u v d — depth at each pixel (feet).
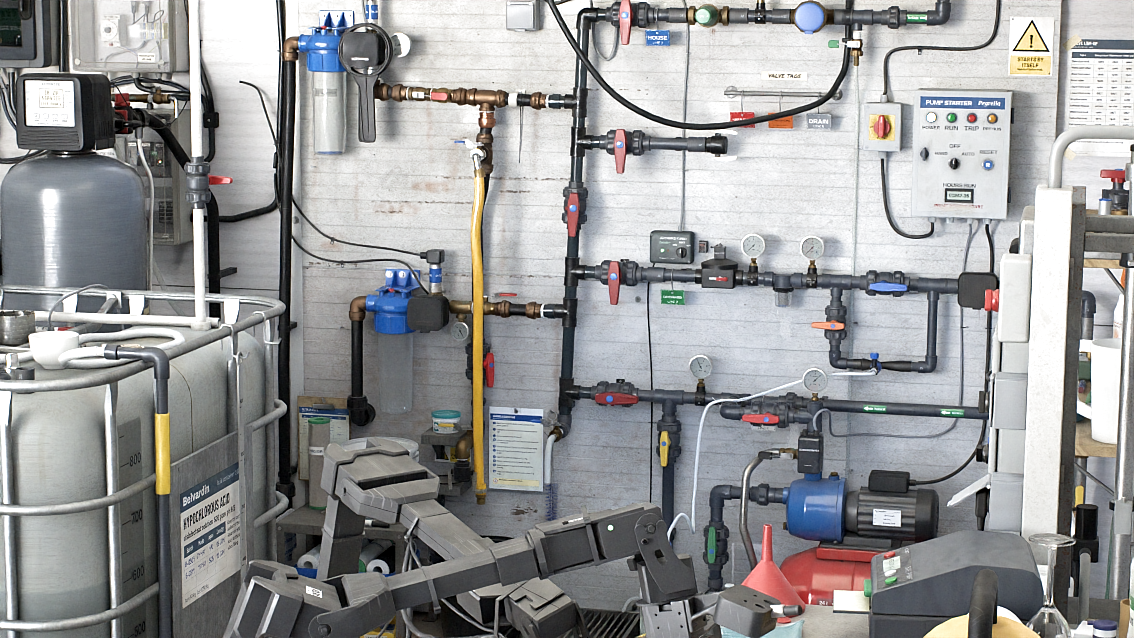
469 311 18.917
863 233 18.260
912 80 17.967
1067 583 10.400
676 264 18.692
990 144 17.467
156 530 12.274
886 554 9.822
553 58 18.662
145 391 12.197
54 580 11.466
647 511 6.178
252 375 13.642
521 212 18.952
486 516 19.477
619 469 19.104
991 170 17.498
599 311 18.920
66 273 17.317
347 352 19.544
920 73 17.938
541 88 18.729
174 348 12.181
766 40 18.200
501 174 18.937
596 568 19.300
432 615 19.679
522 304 18.826
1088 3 17.672
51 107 17.350
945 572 9.278
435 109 18.987
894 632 9.343
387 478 7.410
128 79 19.794
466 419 19.377
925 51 17.904
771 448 17.962
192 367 12.874
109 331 17.526
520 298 19.074
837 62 18.087
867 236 18.256
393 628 19.177
